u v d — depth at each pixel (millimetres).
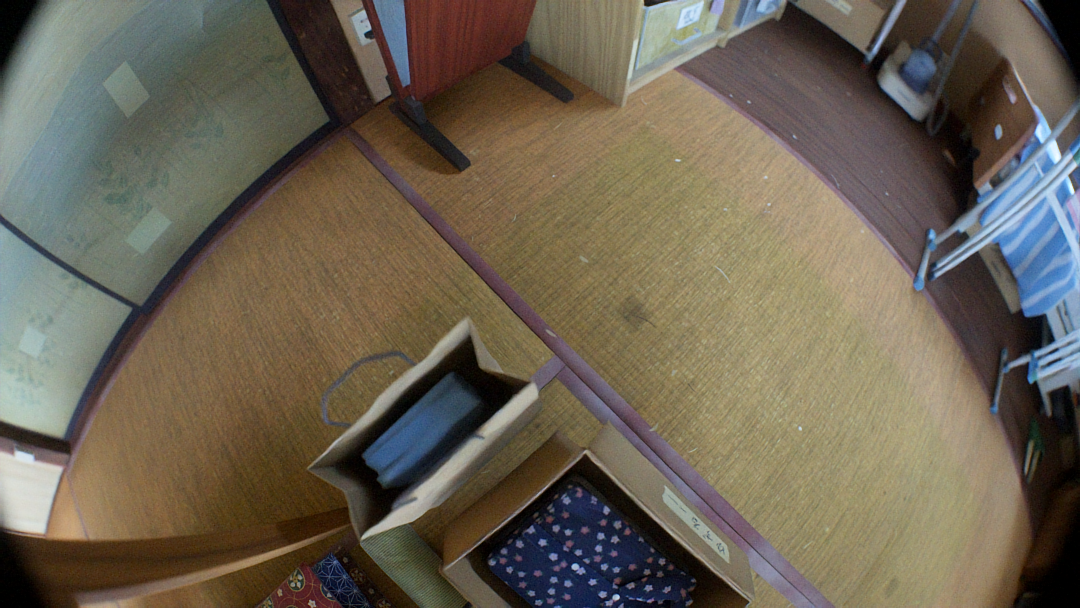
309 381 713
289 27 620
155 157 560
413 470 410
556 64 989
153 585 146
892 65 956
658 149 889
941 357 673
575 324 743
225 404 692
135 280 685
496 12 679
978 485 520
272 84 702
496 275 780
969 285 741
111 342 708
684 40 867
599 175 862
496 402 665
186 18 403
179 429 666
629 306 753
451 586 520
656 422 675
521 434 675
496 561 455
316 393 704
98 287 573
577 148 891
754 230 808
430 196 853
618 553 447
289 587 429
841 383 678
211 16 448
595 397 693
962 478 543
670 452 653
